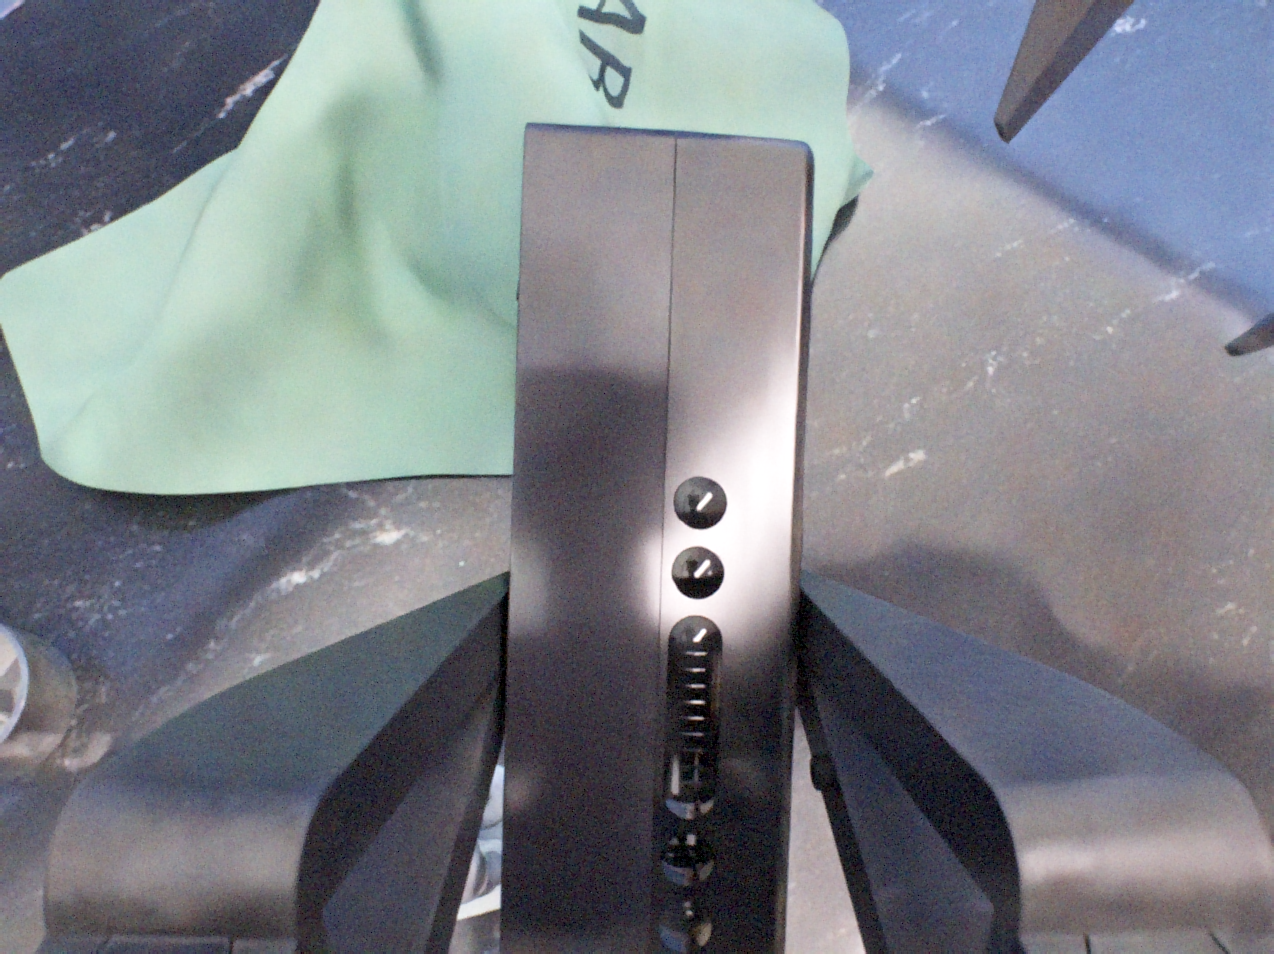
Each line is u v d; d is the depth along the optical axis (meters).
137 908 0.068
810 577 0.133
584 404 0.121
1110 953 0.067
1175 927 0.068
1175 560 0.309
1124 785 0.071
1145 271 0.350
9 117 0.363
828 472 0.317
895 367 0.332
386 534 0.306
